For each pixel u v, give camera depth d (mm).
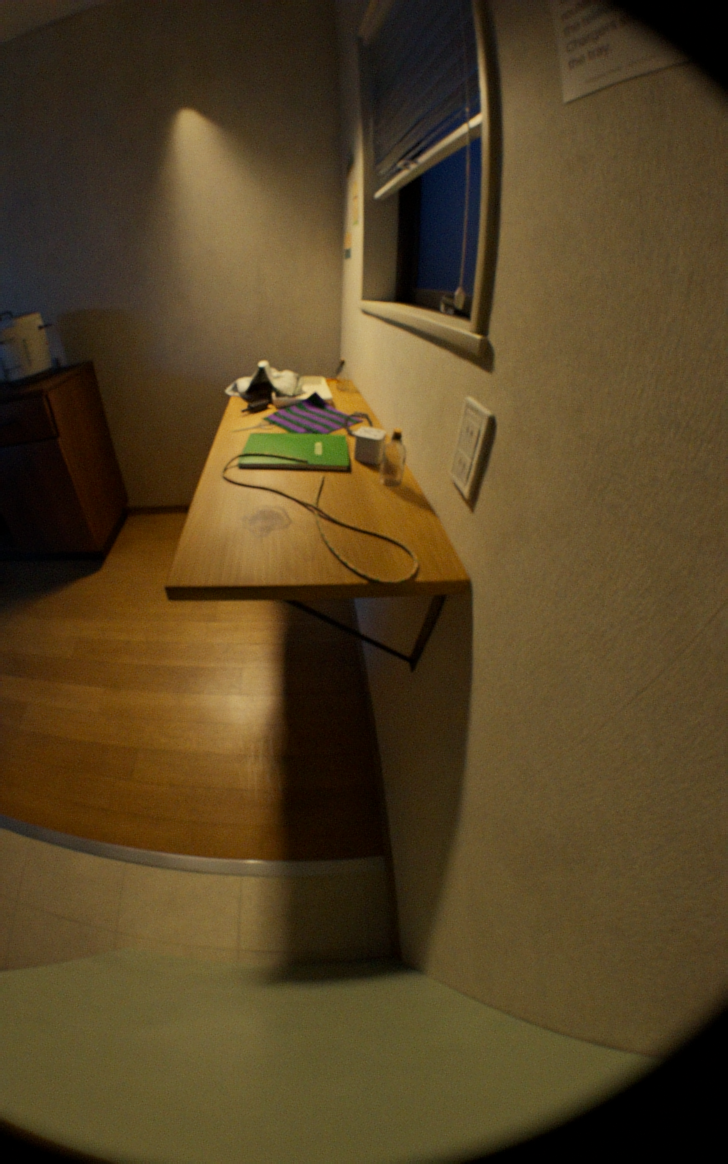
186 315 1289
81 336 1313
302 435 779
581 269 183
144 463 1727
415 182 647
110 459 1621
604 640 212
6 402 1075
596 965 103
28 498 1345
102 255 1100
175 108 725
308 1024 223
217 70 622
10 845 687
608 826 163
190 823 804
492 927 254
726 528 110
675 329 120
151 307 1259
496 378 350
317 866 711
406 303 895
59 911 573
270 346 1379
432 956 361
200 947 550
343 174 901
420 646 626
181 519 1869
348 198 899
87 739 980
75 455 1308
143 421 1586
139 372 1437
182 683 1148
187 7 390
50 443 1193
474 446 408
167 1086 85
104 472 1565
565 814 215
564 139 129
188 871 703
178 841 764
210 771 922
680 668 138
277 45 547
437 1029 164
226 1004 284
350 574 463
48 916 555
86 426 1379
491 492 391
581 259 179
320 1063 133
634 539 185
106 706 1074
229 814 826
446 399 491
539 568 303
